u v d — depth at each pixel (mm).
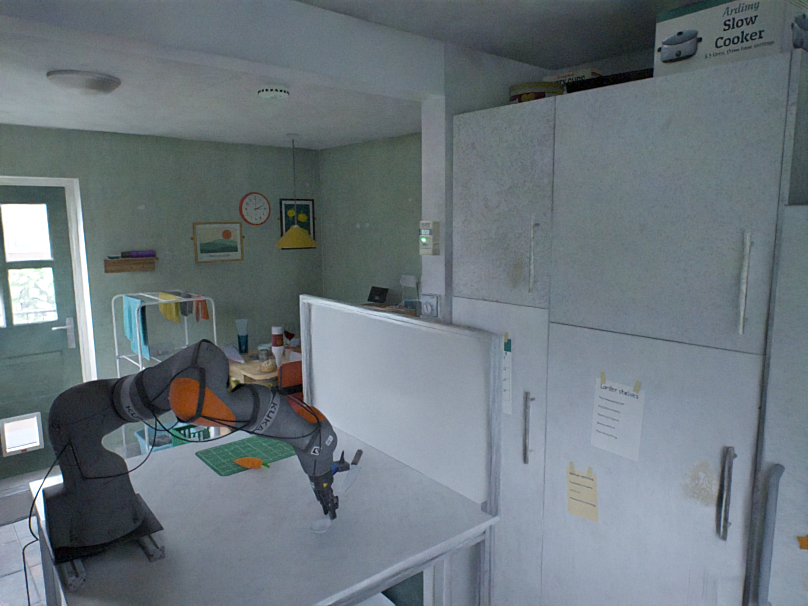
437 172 2052
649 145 1486
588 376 1694
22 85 2552
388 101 2975
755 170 1309
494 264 1920
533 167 1763
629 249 1557
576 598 1810
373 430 2396
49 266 3977
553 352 1778
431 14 1696
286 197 4884
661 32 1571
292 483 2090
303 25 1602
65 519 1622
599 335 1652
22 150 3623
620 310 1595
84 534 1619
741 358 1373
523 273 1833
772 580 1325
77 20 1245
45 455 4083
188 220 4358
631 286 1563
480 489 1920
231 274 4631
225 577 1547
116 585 1517
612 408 1645
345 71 1709
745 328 1360
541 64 2269
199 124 3657
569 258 1700
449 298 2109
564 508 1808
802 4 1398
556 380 1781
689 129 1408
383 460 2281
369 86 1817
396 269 4422
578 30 1855
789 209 1223
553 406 1799
